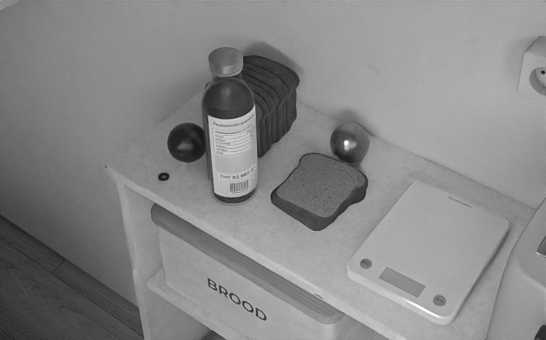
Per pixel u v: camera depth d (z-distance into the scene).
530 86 1.022
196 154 1.216
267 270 1.217
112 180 1.889
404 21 1.151
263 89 1.209
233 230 1.135
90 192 1.985
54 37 1.738
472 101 1.147
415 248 1.086
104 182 1.917
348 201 1.151
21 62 1.879
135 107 1.680
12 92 1.978
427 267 1.060
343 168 1.198
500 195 1.191
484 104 1.137
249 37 1.364
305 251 1.105
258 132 1.220
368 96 1.264
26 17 1.768
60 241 2.233
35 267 2.242
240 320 1.306
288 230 1.135
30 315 2.115
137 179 1.215
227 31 1.391
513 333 0.863
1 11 1.821
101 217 2.014
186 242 1.280
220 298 1.311
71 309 2.131
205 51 1.453
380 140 1.287
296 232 1.132
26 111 1.982
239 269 1.223
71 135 1.903
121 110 1.718
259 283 1.208
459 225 1.119
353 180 1.178
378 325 1.014
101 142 1.834
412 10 1.133
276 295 1.196
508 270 0.856
